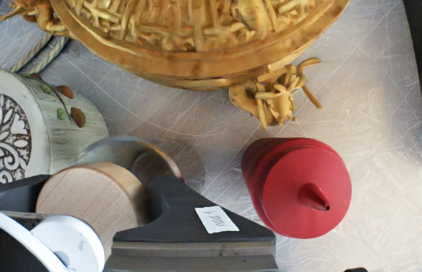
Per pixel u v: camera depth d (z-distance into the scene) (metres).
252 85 0.132
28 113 0.204
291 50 0.142
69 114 0.255
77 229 0.058
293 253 0.339
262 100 0.148
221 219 0.098
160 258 0.078
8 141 0.202
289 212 0.163
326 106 0.338
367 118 0.337
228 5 0.123
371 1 0.336
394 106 0.336
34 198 0.137
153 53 0.138
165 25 0.127
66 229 0.058
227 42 0.132
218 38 0.129
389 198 0.336
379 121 0.336
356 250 0.337
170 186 0.139
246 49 0.137
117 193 0.131
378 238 0.337
